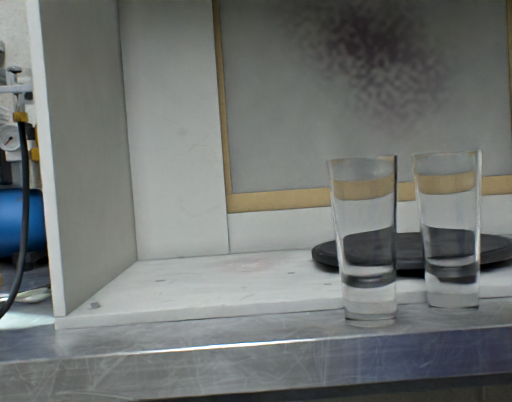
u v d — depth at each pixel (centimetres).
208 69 84.1
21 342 48.1
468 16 86.1
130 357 43.2
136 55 83.7
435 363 43.8
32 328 52.7
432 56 86.2
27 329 52.5
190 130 84.5
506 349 43.9
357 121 86.5
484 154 87.3
